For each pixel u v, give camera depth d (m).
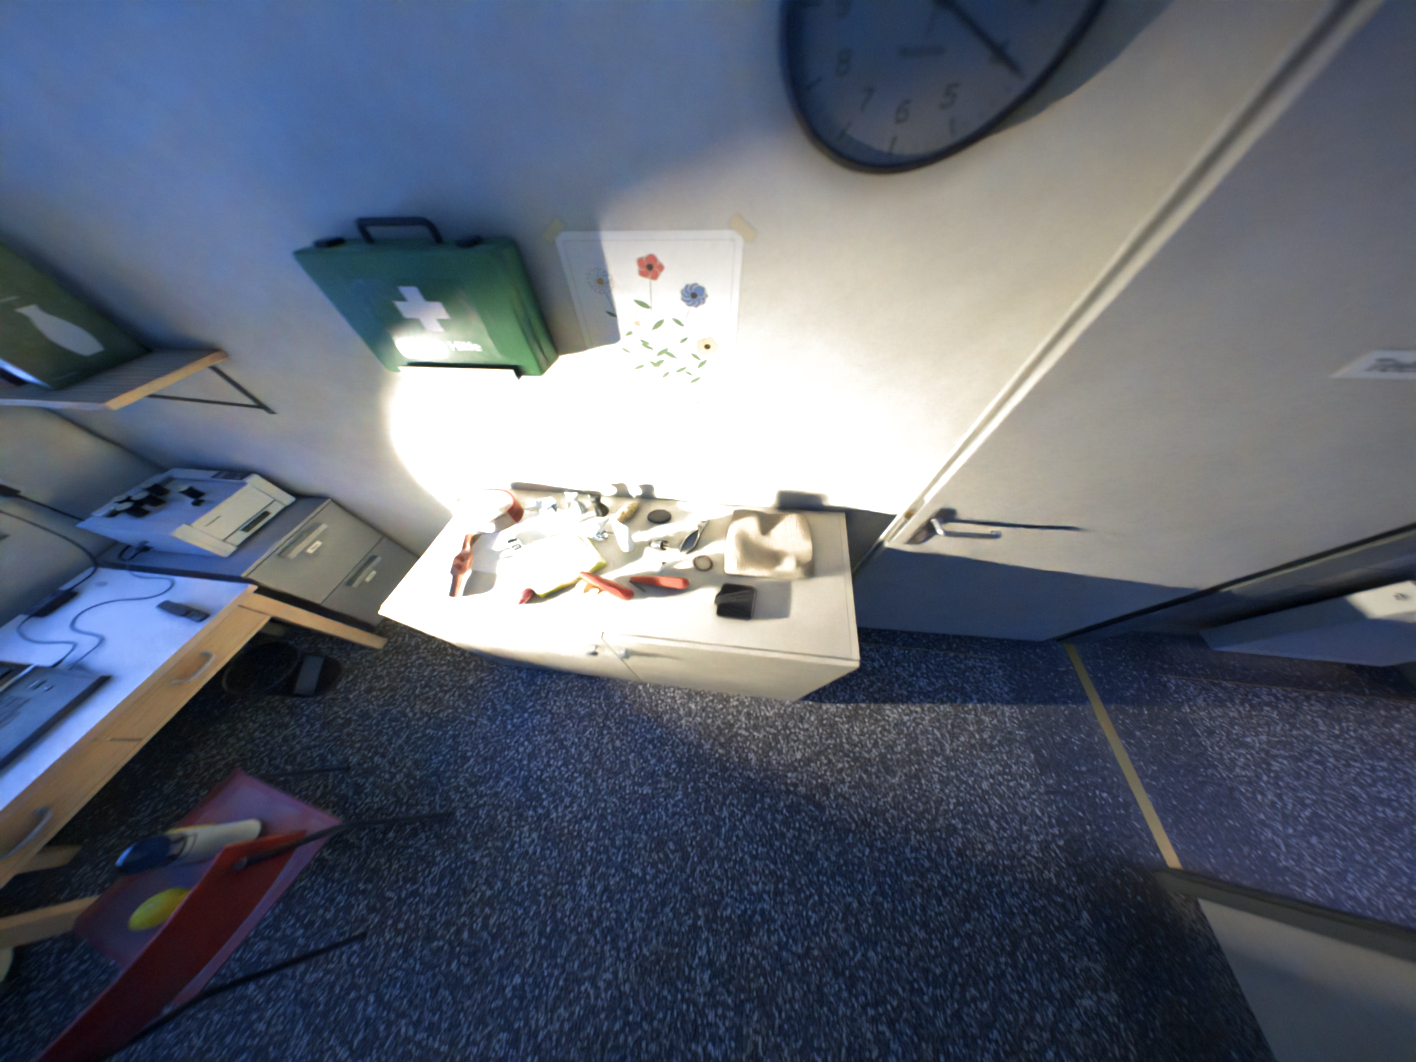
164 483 1.461
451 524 1.272
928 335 0.720
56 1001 1.152
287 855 0.911
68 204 0.707
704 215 0.601
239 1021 1.114
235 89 0.541
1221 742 1.490
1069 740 1.512
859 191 0.553
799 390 0.862
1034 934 1.174
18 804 0.916
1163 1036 1.042
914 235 0.590
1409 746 1.461
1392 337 0.526
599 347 0.829
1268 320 0.522
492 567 1.147
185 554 1.429
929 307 0.677
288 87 0.532
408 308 0.702
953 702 1.619
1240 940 1.047
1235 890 1.083
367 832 1.395
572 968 1.160
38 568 1.331
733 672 1.183
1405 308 0.495
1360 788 1.382
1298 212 0.426
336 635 1.640
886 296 0.670
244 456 1.415
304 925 1.241
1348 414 0.632
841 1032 1.065
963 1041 1.048
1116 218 0.544
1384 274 0.466
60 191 0.689
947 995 1.102
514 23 0.459
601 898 1.259
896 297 0.670
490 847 1.355
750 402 0.909
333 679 1.771
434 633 1.239
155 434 1.359
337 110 0.547
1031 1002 1.088
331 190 0.635
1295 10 0.390
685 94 0.492
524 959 1.176
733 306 0.717
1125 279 0.501
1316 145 0.382
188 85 0.544
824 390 0.854
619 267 0.683
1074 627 1.580
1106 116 0.465
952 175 0.527
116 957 0.911
